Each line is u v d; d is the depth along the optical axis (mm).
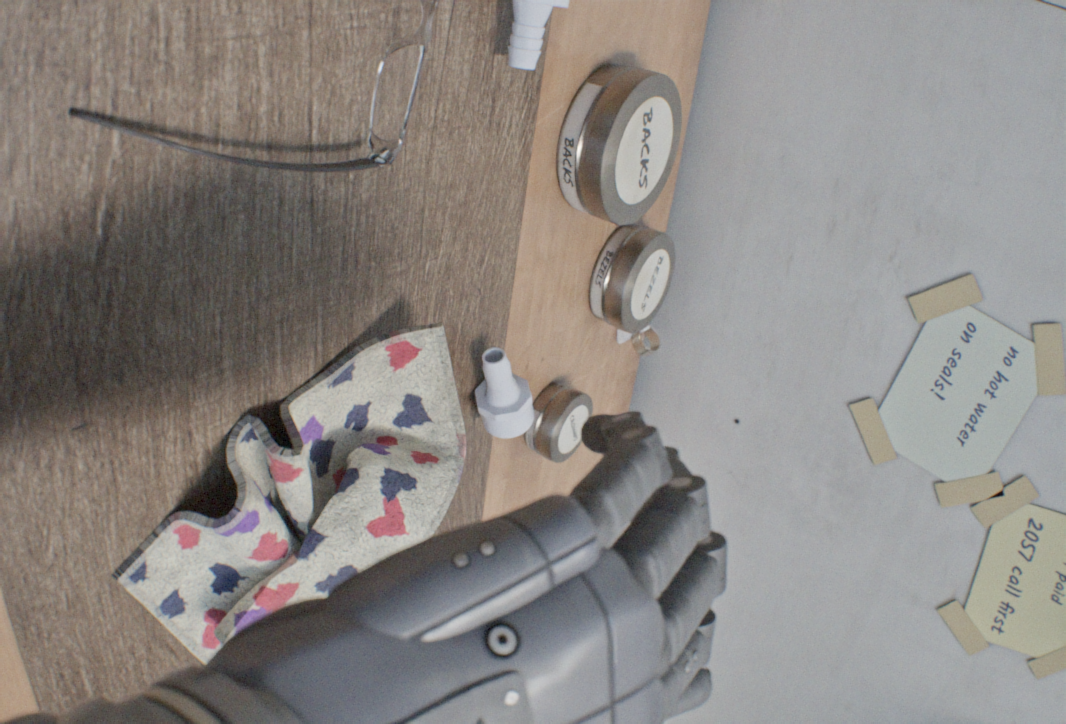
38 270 252
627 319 566
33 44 221
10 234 239
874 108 529
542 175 472
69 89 238
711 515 694
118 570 322
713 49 577
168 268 296
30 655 296
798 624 678
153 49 257
